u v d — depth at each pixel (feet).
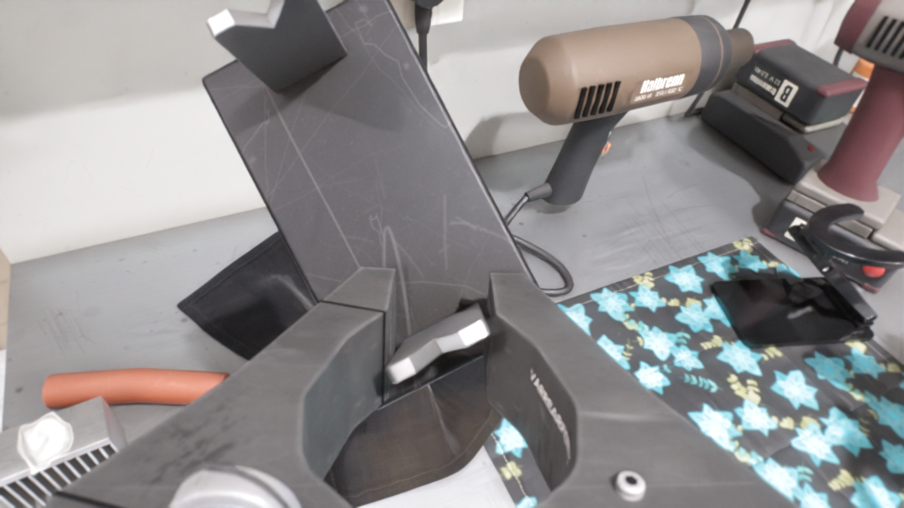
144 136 1.476
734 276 1.728
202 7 1.326
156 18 1.301
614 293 1.642
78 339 1.405
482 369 1.423
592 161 1.713
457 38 1.680
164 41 1.341
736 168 2.137
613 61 1.422
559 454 0.358
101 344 1.400
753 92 2.181
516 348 0.403
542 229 1.816
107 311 1.470
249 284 1.562
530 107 1.506
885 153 1.591
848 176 1.667
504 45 1.770
